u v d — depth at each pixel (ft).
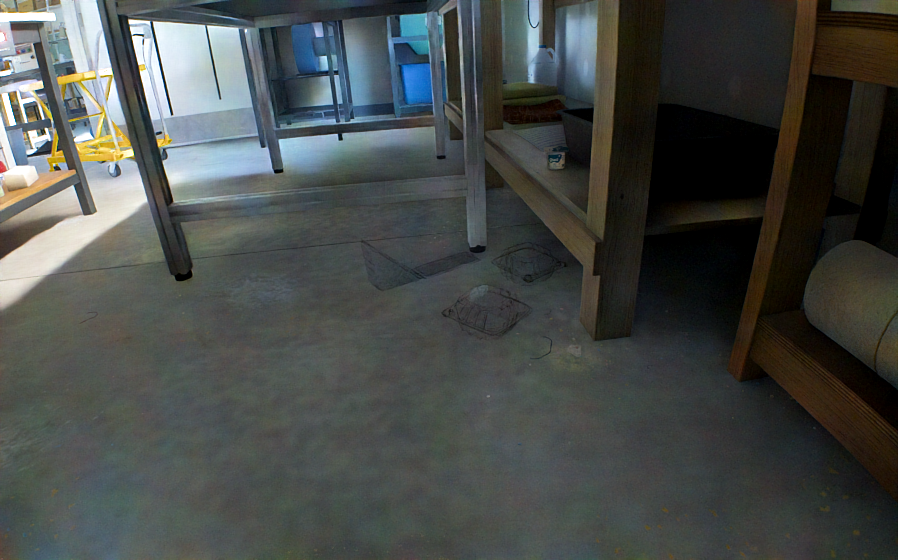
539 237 4.720
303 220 5.666
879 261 1.899
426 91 12.239
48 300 4.118
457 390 2.729
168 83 10.887
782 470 2.016
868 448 1.723
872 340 1.796
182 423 2.588
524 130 5.721
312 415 2.612
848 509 1.763
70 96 26.481
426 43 11.840
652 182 3.152
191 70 10.886
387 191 4.142
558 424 2.435
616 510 1.945
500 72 5.755
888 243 3.074
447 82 9.175
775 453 2.110
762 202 3.044
